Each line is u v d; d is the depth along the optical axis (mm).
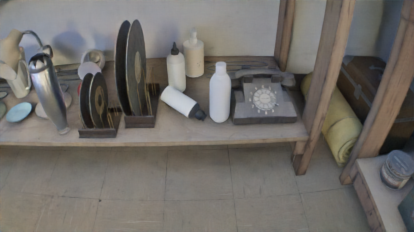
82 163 1024
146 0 1074
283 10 1046
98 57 1142
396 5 1076
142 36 929
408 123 918
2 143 831
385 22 1140
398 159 729
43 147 1081
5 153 1041
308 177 976
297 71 1321
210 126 894
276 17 1142
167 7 1100
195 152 1079
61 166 1007
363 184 787
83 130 843
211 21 1149
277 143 1112
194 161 1044
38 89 715
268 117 876
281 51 1140
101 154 1064
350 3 579
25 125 892
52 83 729
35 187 919
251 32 1187
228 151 1082
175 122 908
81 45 1180
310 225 825
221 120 890
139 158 1053
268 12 1127
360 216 831
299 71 1321
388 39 1199
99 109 838
